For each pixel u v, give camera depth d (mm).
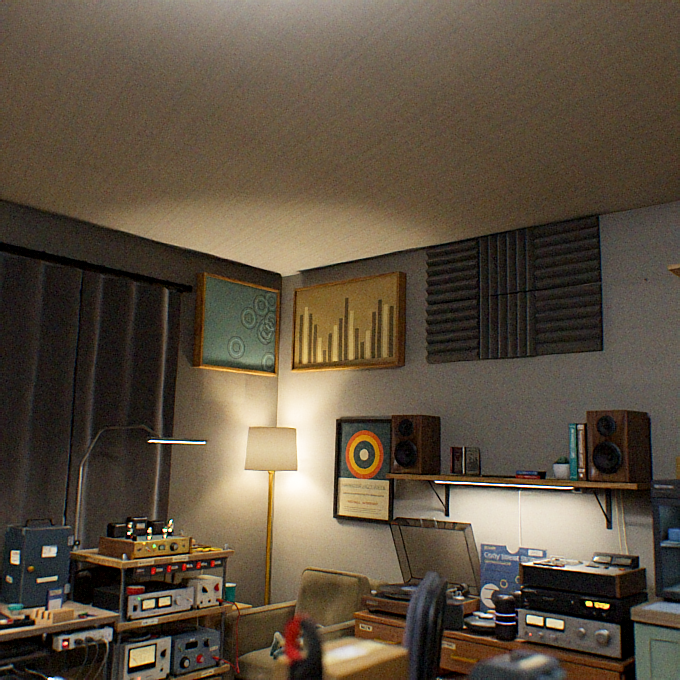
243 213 3439
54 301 3451
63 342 3437
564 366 3374
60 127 2564
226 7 1853
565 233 3433
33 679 2975
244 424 4318
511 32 1933
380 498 3934
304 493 4297
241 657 3517
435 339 3805
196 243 3949
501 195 3129
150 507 3688
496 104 2328
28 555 2959
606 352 3257
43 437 3363
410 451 3616
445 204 3256
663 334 3110
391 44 2002
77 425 3448
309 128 2528
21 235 3391
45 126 2559
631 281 3226
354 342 4118
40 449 3355
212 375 4168
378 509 3933
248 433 4200
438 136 2569
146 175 2992
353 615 3388
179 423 3970
